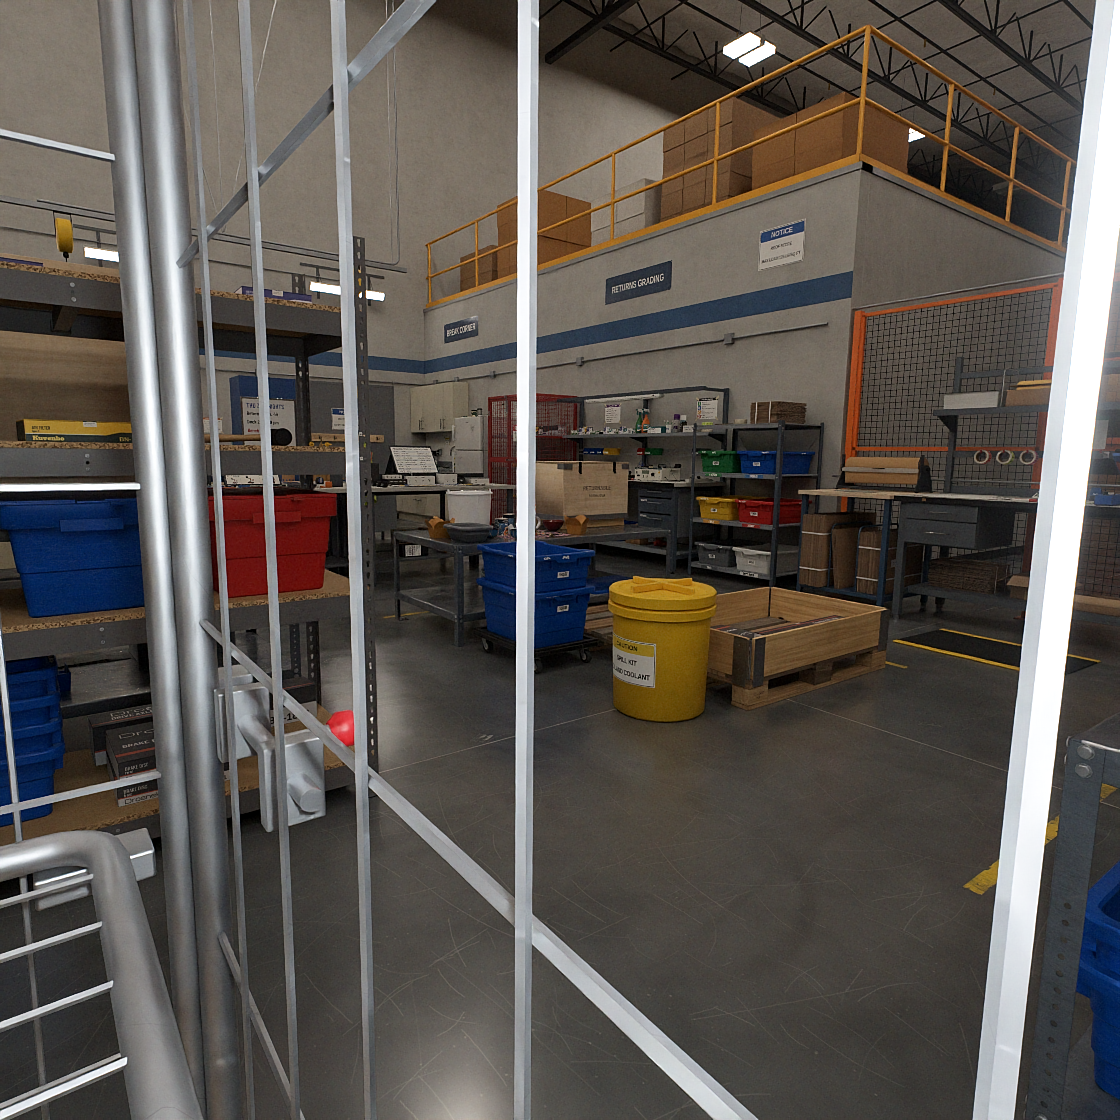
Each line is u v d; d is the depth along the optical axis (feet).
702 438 24.951
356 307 7.241
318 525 7.451
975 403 16.672
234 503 6.880
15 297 5.648
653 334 26.445
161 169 1.317
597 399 27.076
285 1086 1.178
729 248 23.413
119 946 1.069
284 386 27.014
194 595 1.435
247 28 0.865
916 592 17.118
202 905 1.528
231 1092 1.611
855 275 20.180
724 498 23.407
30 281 5.691
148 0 1.276
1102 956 3.400
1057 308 16.305
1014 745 0.241
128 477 8.499
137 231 1.375
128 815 6.592
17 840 1.411
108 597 6.466
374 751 7.977
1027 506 14.664
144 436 1.428
